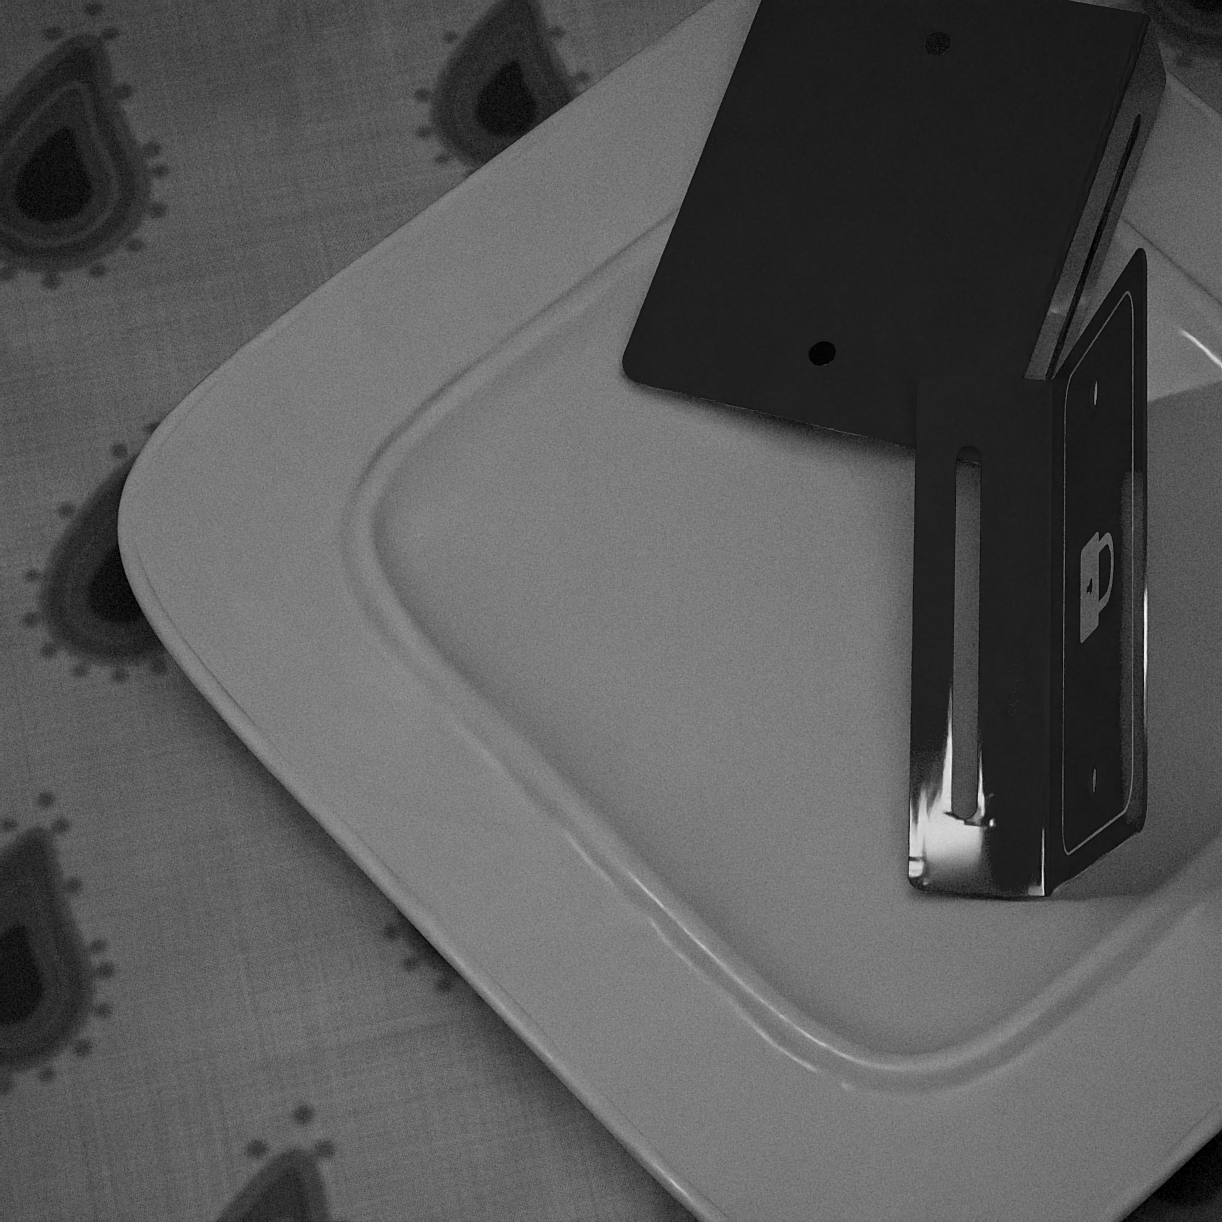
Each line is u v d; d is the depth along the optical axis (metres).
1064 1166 0.699
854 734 0.760
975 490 0.790
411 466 0.777
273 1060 0.731
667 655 0.768
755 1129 0.702
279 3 0.866
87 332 0.818
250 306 0.822
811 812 0.750
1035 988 0.719
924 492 0.754
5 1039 0.733
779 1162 0.699
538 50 0.860
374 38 0.861
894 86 0.801
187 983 0.739
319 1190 0.718
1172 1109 0.703
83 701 0.771
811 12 0.815
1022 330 0.767
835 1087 0.708
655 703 0.763
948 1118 0.705
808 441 0.795
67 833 0.756
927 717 0.741
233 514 0.769
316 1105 0.727
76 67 0.855
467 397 0.783
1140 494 0.655
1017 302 0.770
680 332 0.793
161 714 0.770
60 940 0.744
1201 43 0.864
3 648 0.777
